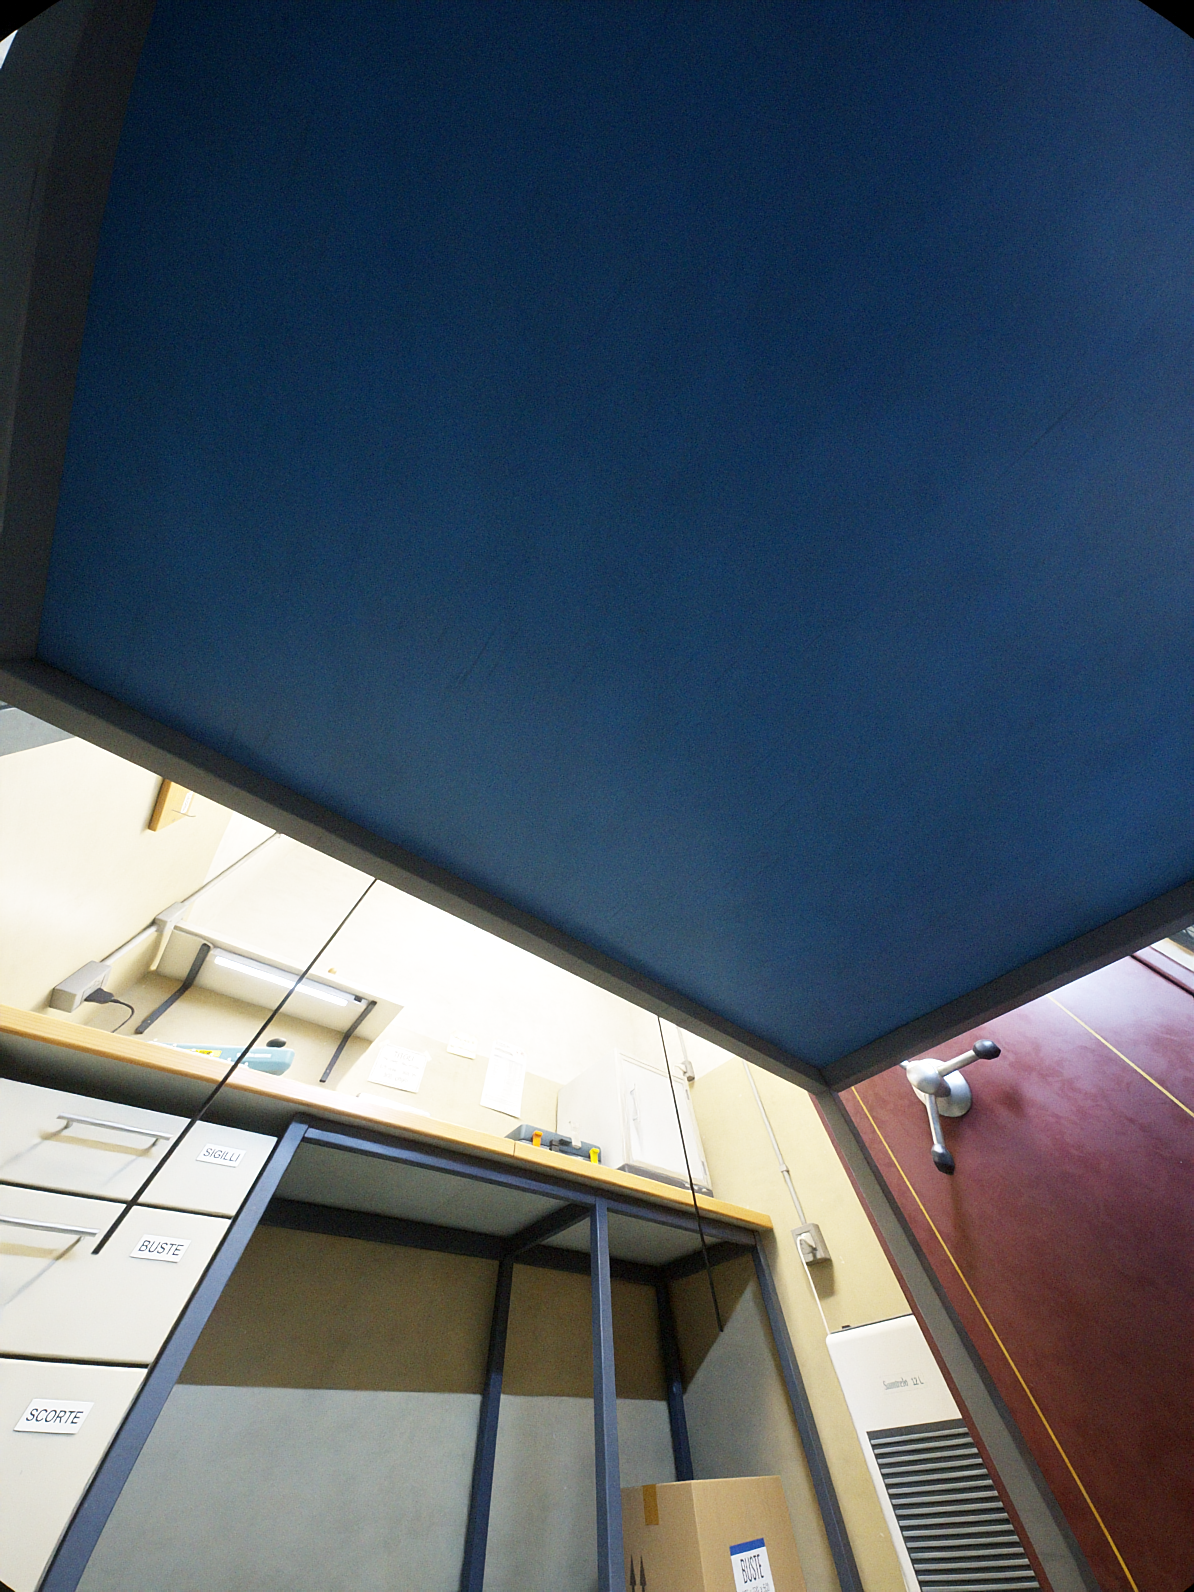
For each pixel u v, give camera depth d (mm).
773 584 369
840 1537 988
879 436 321
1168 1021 679
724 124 245
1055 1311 620
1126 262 280
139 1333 624
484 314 279
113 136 234
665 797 479
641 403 305
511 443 313
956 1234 733
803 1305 1315
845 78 239
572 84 236
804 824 508
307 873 1972
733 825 504
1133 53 234
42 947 804
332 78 231
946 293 284
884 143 251
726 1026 700
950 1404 844
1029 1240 671
